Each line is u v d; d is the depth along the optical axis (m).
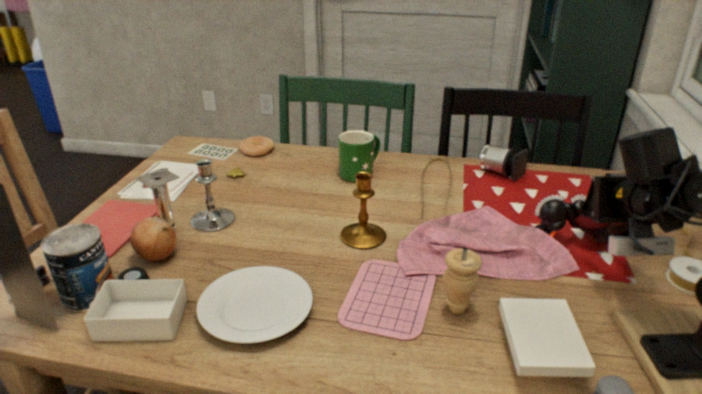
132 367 0.712
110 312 0.805
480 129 2.684
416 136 2.761
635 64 1.660
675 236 0.997
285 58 2.617
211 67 2.715
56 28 2.766
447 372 0.707
